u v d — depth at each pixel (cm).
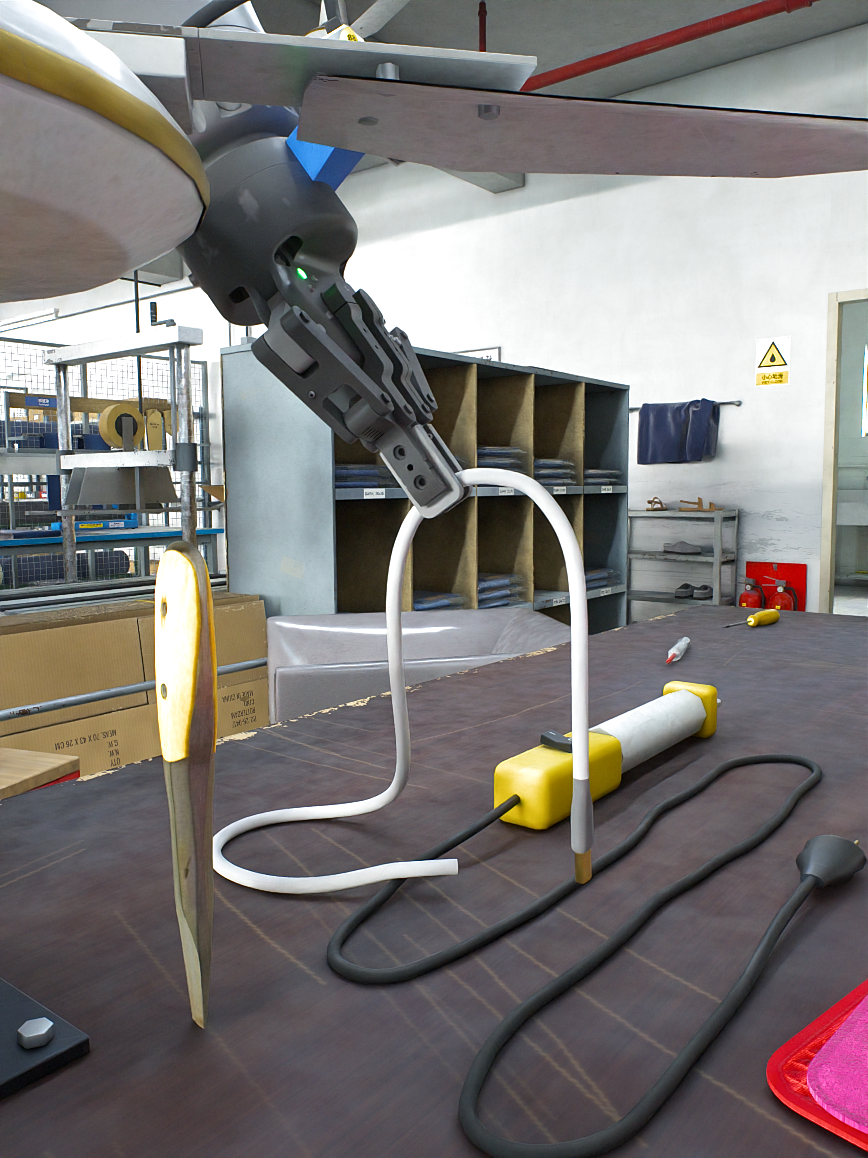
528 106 31.6
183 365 288.0
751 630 121.9
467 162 37.5
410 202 684.8
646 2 464.6
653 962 37.5
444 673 168.2
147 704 225.0
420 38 500.7
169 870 47.0
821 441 518.1
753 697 83.8
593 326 600.1
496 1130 27.8
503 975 36.6
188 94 29.3
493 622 233.0
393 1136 27.5
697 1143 27.1
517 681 91.6
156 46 27.7
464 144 35.7
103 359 321.3
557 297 614.8
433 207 672.1
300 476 254.8
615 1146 26.7
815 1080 28.9
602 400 390.8
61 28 22.8
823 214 507.6
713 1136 27.4
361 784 60.3
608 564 395.2
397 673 44.9
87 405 735.1
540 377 336.6
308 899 43.5
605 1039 32.3
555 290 615.3
